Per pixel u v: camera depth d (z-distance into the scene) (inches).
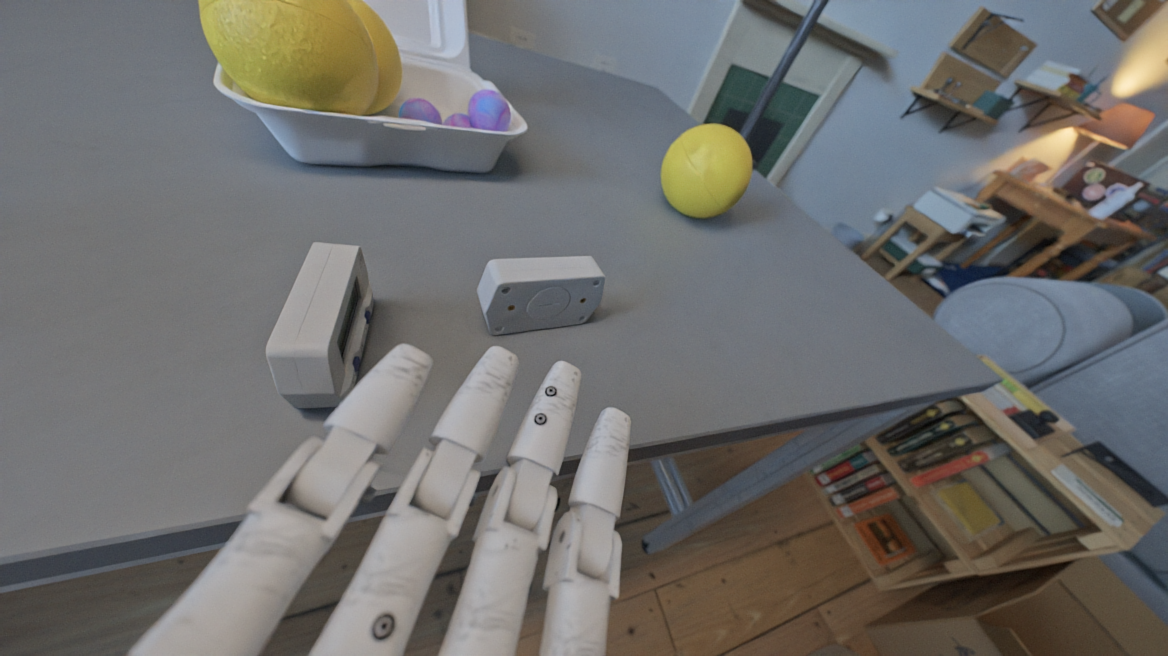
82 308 5.95
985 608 27.76
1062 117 80.20
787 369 10.25
